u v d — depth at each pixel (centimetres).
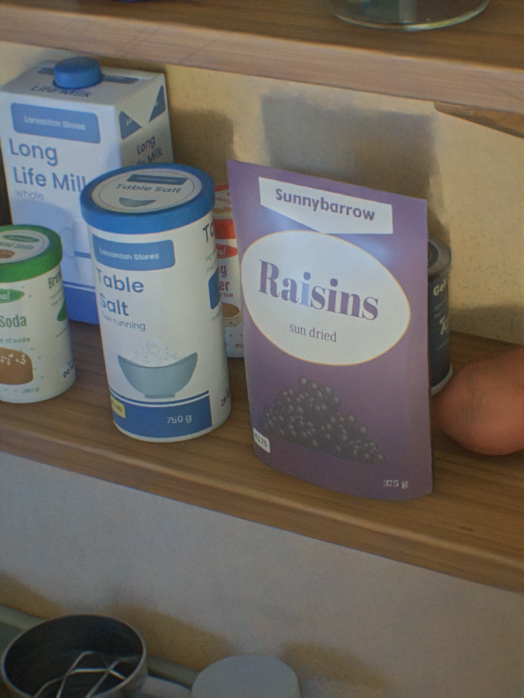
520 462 107.1
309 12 92.4
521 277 117.6
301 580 139.4
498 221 116.6
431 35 88.2
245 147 124.3
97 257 107.6
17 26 97.2
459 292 120.5
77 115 118.4
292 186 101.3
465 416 105.2
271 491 106.2
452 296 121.0
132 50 94.0
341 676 141.8
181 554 144.9
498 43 86.6
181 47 92.4
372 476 104.1
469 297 120.3
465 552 100.1
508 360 107.2
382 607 136.4
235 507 107.5
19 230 117.0
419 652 136.5
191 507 142.0
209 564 143.8
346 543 104.2
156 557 146.6
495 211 116.4
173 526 144.0
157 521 144.7
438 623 134.3
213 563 143.5
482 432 104.8
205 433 112.1
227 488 107.2
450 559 100.8
